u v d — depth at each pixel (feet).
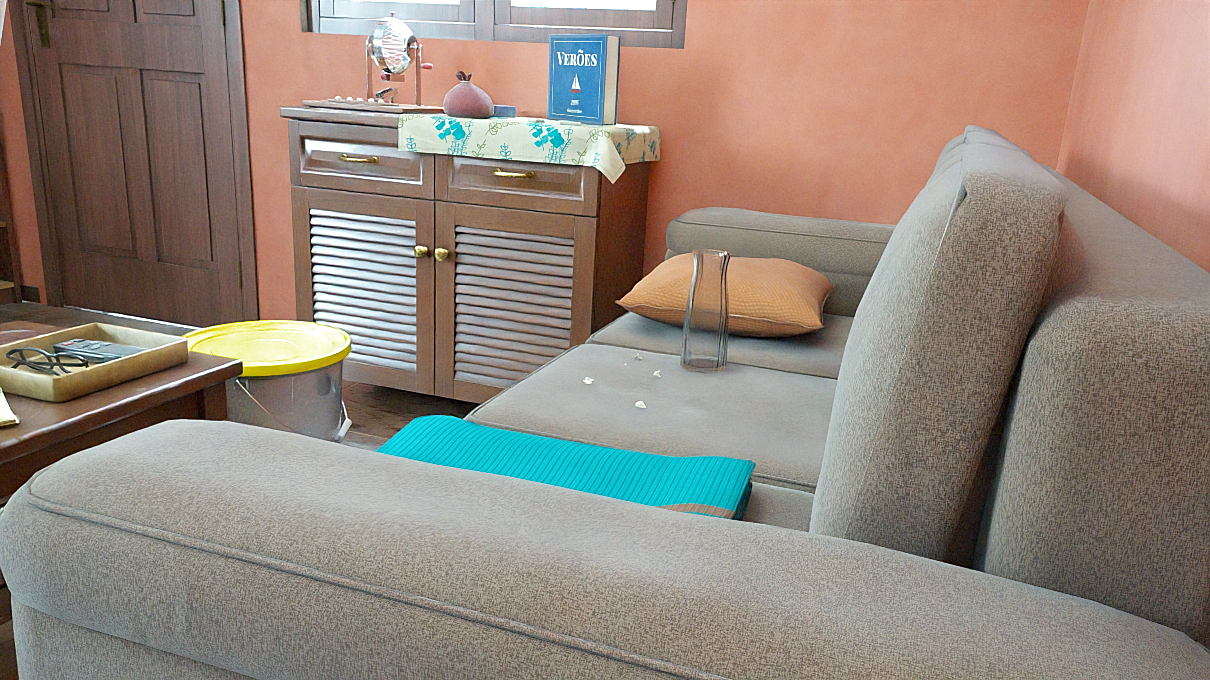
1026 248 1.838
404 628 1.772
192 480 2.100
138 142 10.058
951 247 1.888
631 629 1.674
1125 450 1.784
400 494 2.103
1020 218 1.850
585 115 7.521
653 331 5.993
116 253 10.596
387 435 7.670
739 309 5.693
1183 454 1.751
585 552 1.834
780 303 5.631
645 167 7.919
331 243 7.886
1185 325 1.746
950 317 1.912
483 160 7.206
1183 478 1.761
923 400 1.971
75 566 2.031
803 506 3.538
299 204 7.892
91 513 2.068
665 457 3.622
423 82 8.696
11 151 10.723
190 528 1.997
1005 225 1.854
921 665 1.577
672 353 5.718
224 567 1.921
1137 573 1.830
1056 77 6.876
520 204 7.166
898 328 2.043
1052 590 1.848
